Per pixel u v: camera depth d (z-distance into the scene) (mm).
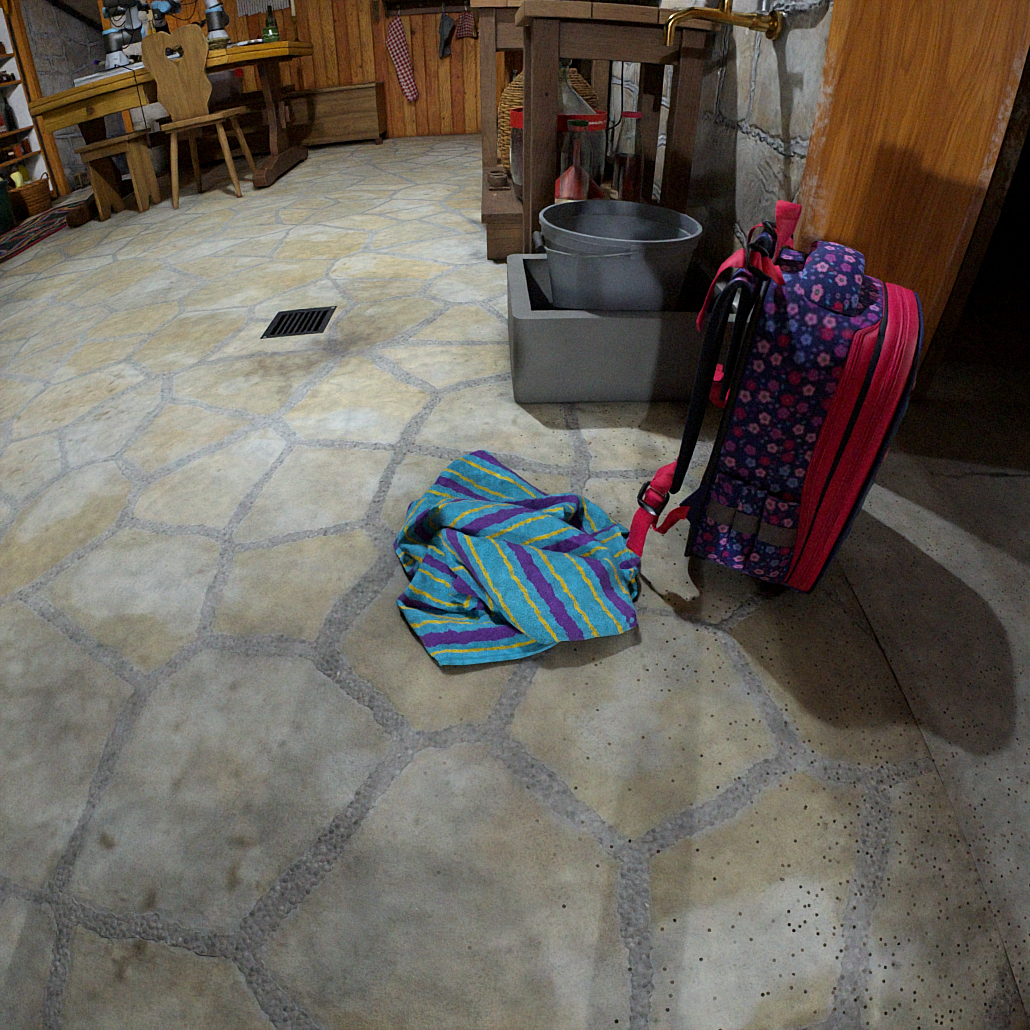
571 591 637
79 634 633
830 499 559
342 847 478
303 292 1432
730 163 970
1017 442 987
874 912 420
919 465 912
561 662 636
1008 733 539
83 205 2534
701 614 685
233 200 2445
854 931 410
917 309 498
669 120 1015
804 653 640
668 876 463
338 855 472
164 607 673
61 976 345
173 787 504
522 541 694
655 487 661
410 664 631
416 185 2403
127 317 1393
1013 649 625
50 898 396
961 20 497
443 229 1829
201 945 395
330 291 1427
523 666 633
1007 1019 320
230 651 632
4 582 687
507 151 1720
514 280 1017
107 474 874
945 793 497
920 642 643
